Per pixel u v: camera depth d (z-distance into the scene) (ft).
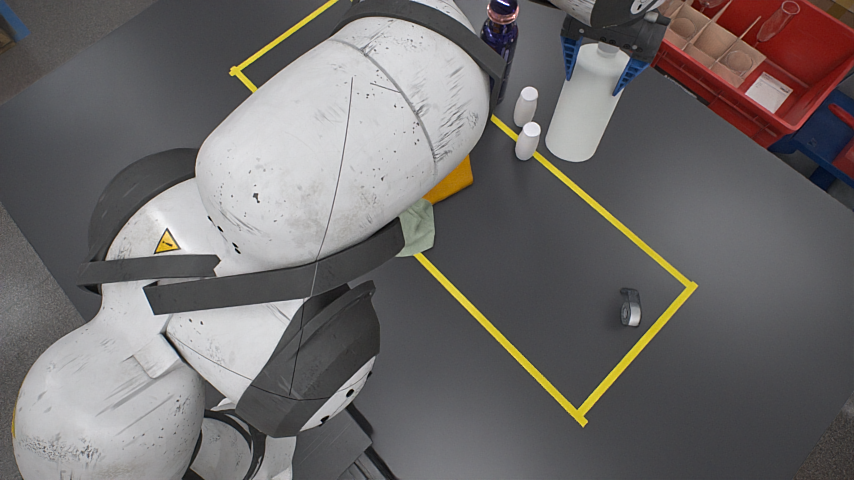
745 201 3.072
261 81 3.469
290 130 0.692
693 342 2.786
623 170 3.165
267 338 0.817
